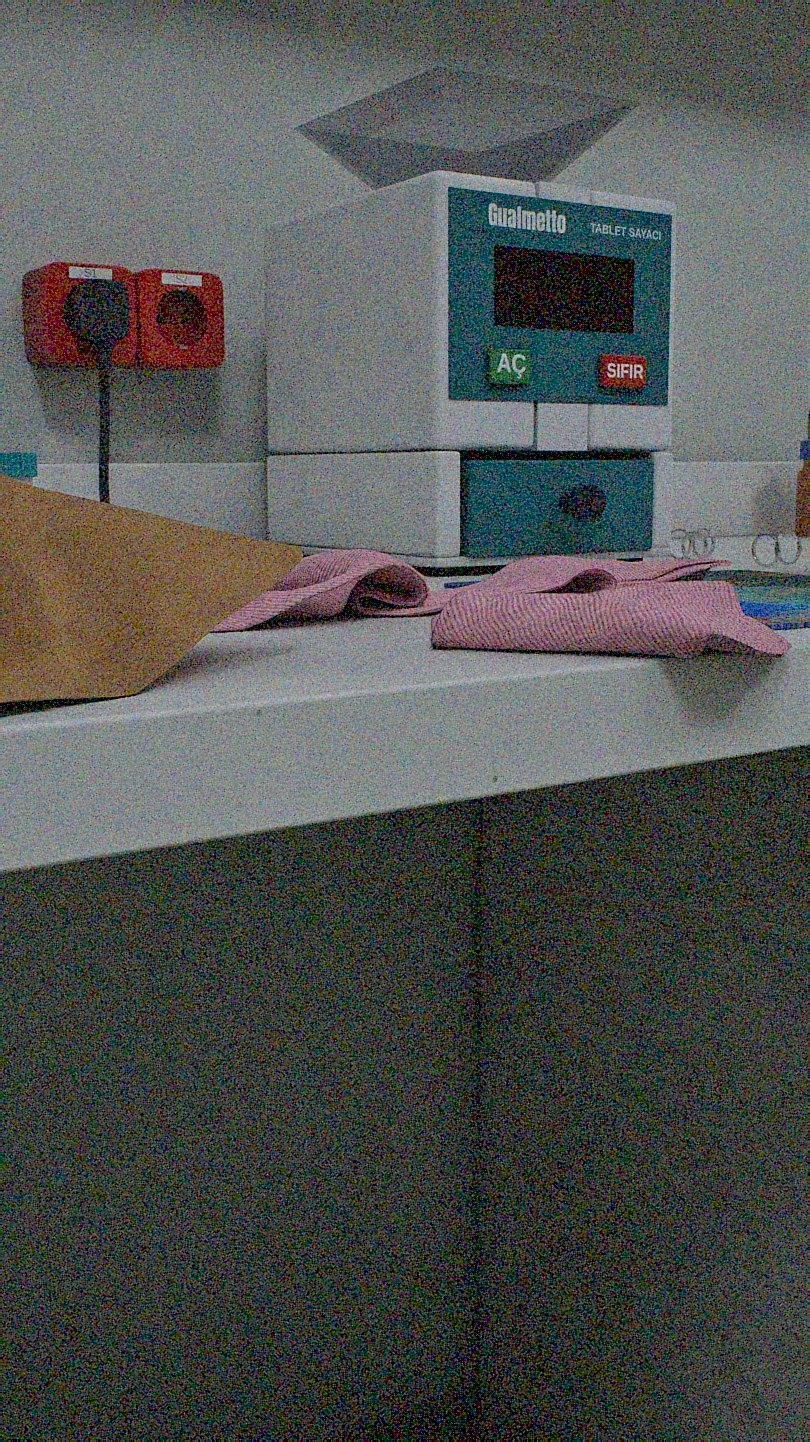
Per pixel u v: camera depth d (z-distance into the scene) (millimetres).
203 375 1048
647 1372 1114
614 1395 1153
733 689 502
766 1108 976
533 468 864
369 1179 1241
